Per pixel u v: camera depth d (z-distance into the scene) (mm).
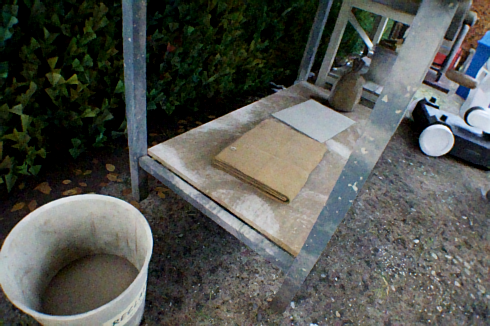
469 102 1654
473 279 933
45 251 565
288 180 786
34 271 534
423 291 859
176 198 984
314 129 1142
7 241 457
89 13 744
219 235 893
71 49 743
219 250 849
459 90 3247
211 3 1059
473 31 4397
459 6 627
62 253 612
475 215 1264
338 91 1352
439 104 2674
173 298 704
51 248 579
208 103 1487
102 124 947
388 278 880
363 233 1026
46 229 553
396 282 872
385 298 817
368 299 806
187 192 752
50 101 1033
